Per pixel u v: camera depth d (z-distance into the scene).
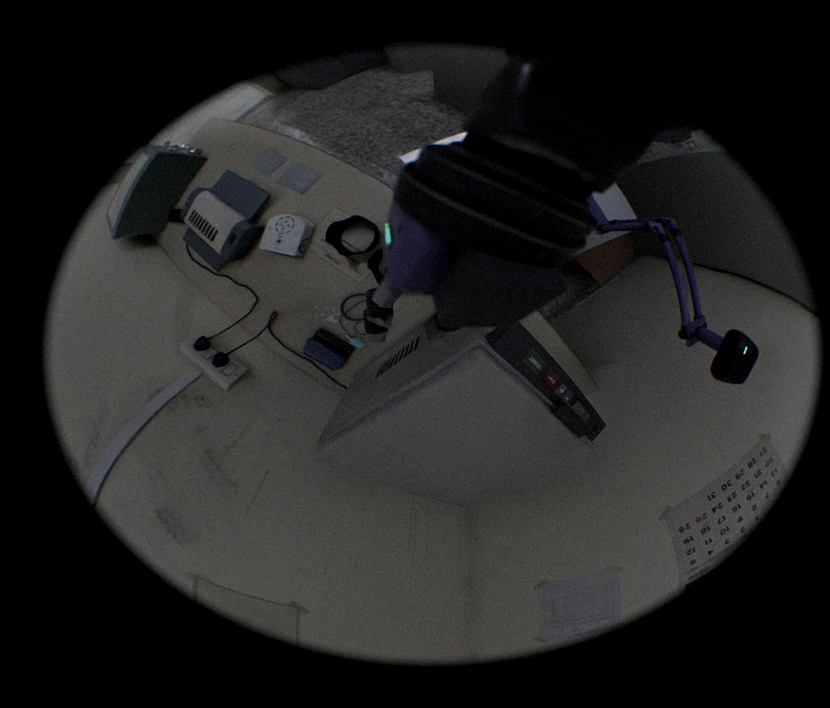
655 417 0.465
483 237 0.052
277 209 0.396
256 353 0.576
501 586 0.298
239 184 0.306
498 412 0.291
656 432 0.431
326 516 0.369
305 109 0.449
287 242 0.408
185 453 0.247
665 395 0.481
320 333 0.575
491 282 0.056
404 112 0.582
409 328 0.581
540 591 0.222
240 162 0.277
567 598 0.153
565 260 0.062
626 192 0.595
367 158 0.803
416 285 0.086
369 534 0.388
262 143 0.250
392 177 0.886
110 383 0.157
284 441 0.459
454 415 0.295
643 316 0.745
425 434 0.319
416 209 0.052
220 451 0.316
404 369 0.386
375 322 0.146
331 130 0.637
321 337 0.582
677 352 0.524
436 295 0.083
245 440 0.383
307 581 0.180
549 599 0.177
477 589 0.317
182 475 0.207
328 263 0.487
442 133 0.699
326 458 0.379
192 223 0.319
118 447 0.109
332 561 0.265
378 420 0.307
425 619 0.165
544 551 0.358
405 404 0.288
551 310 1.295
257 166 0.301
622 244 0.799
